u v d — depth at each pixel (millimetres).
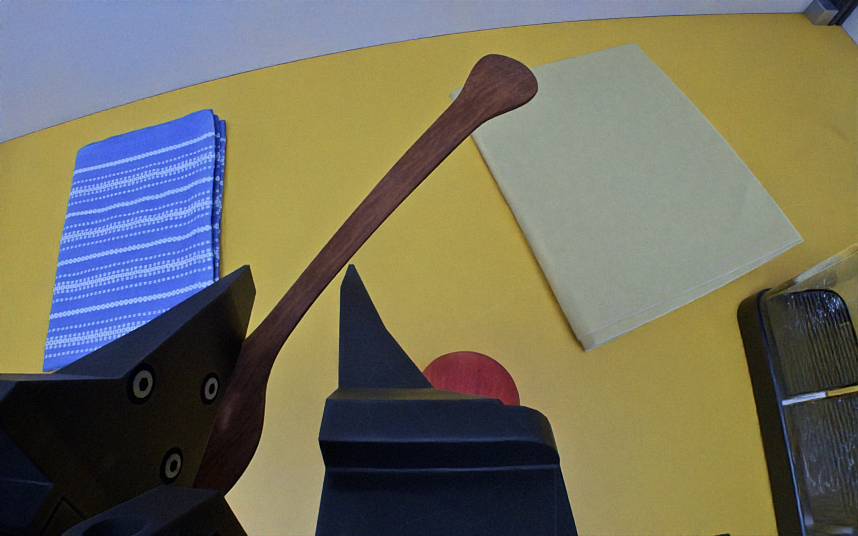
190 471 95
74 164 405
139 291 338
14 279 354
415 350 330
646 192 349
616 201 348
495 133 389
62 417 59
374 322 94
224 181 391
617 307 311
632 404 312
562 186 359
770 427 289
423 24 446
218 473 114
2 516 51
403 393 62
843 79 457
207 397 101
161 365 84
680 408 310
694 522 277
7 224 378
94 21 341
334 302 345
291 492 290
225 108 427
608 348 329
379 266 357
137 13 349
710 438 300
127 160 389
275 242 366
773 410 287
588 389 317
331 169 394
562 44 461
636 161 363
